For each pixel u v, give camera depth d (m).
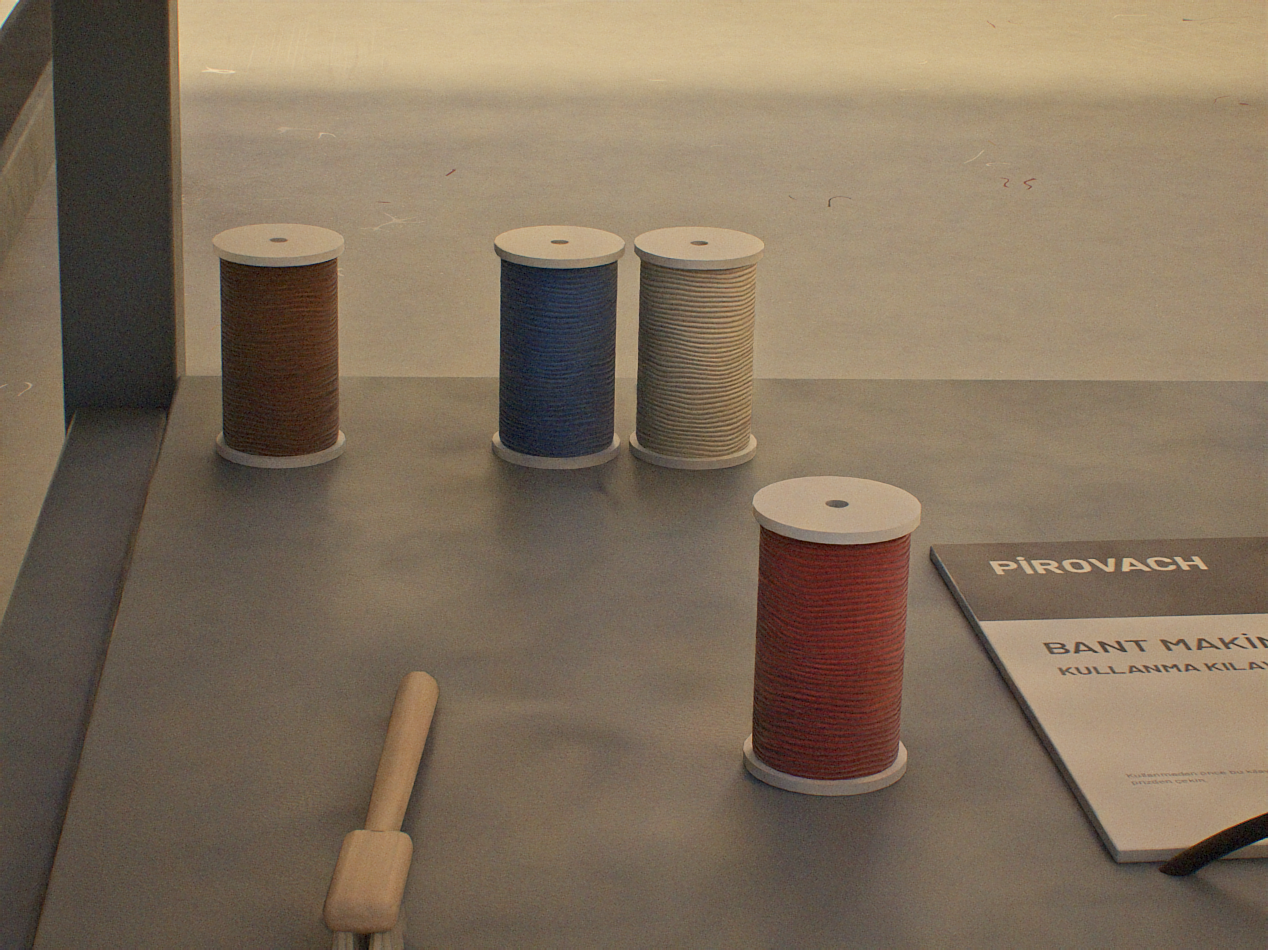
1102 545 0.962
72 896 0.735
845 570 0.780
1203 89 2.626
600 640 0.891
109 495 1.031
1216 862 0.766
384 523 0.977
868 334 1.929
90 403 1.118
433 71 2.619
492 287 2.008
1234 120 2.518
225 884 0.743
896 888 0.749
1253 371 1.876
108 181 1.092
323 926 0.724
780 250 2.109
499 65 2.647
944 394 1.115
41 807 0.808
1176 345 1.923
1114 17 2.915
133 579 0.927
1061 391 1.121
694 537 0.972
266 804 0.785
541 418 1.026
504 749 0.820
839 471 1.034
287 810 0.782
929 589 0.935
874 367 1.865
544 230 1.040
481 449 1.046
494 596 0.921
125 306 1.107
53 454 1.683
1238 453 1.061
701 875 0.753
